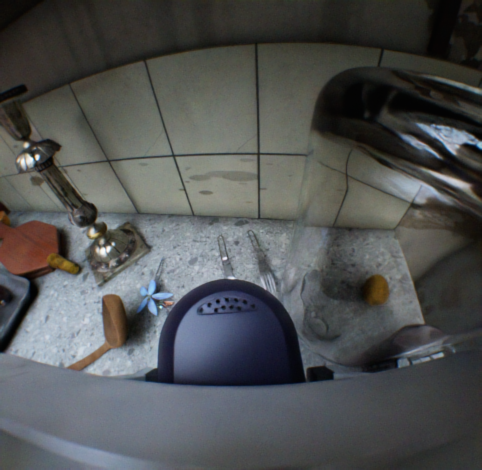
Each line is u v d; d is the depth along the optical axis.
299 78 0.213
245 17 0.178
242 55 0.202
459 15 0.119
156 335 0.278
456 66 0.152
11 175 0.416
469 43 0.135
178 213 0.444
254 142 0.290
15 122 0.169
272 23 0.179
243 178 0.345
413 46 0.162
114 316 0.222
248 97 0.241
